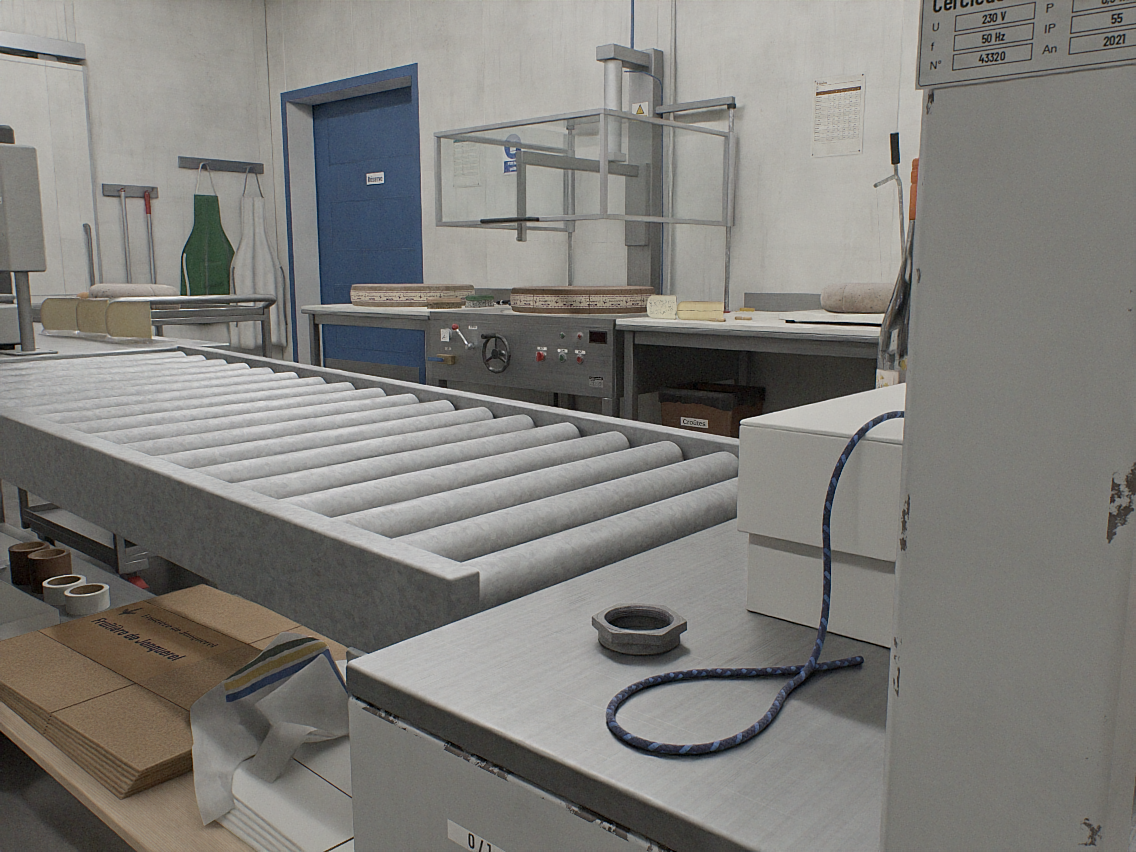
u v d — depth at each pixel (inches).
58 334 95.62
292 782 48.62
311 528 29.90
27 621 78.26
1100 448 10.79
